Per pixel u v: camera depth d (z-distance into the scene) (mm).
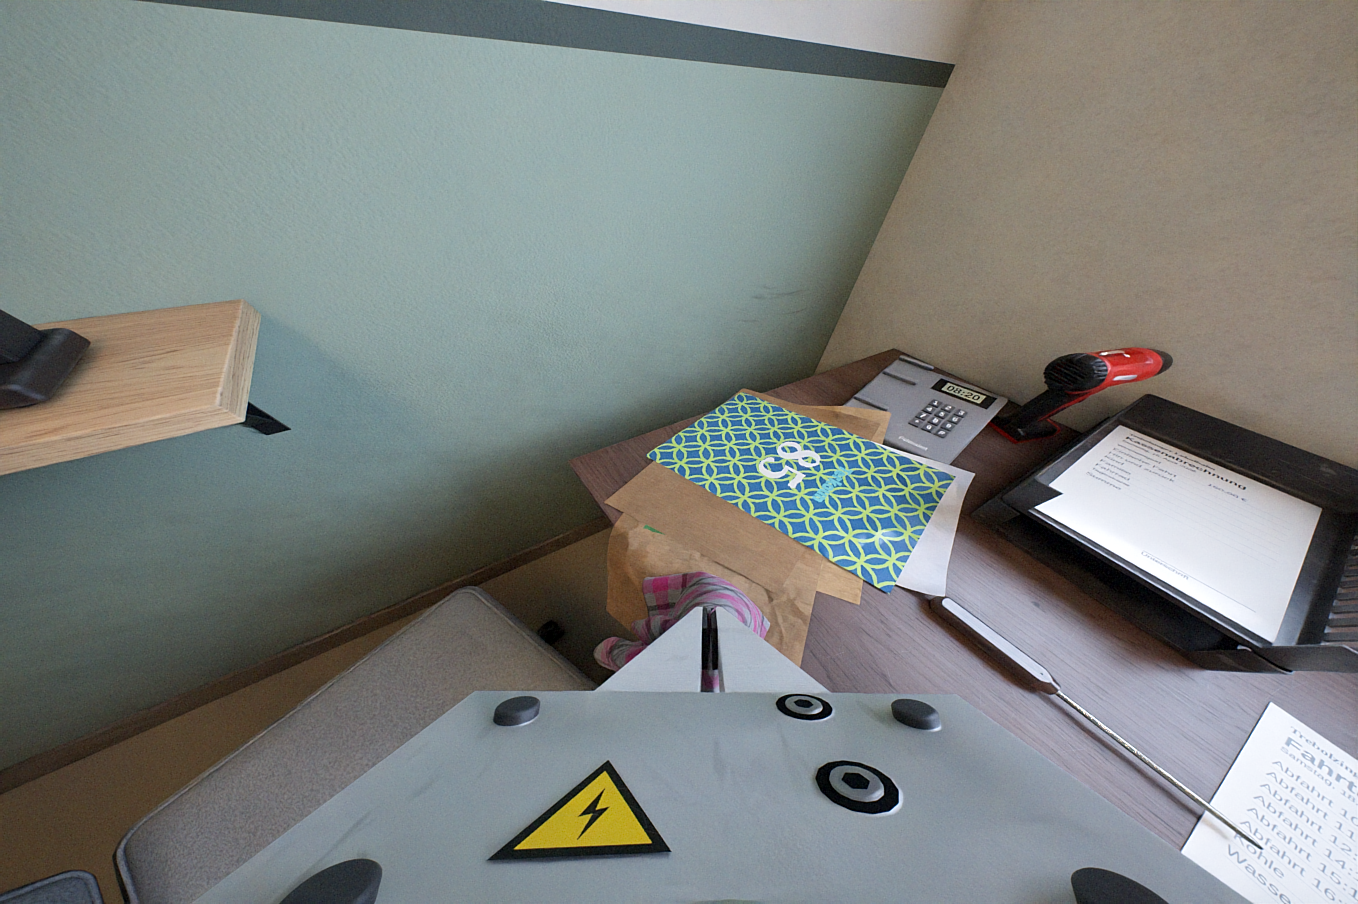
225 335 301
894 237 744
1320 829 286
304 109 291
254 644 767
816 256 723
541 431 711
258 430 449
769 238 629
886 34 470
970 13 504
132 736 776
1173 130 438
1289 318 440
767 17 395
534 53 330
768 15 394
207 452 444
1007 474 559
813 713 55
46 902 358
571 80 356
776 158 524
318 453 517
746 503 490
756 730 51
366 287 399
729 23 383
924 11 472
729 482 517
